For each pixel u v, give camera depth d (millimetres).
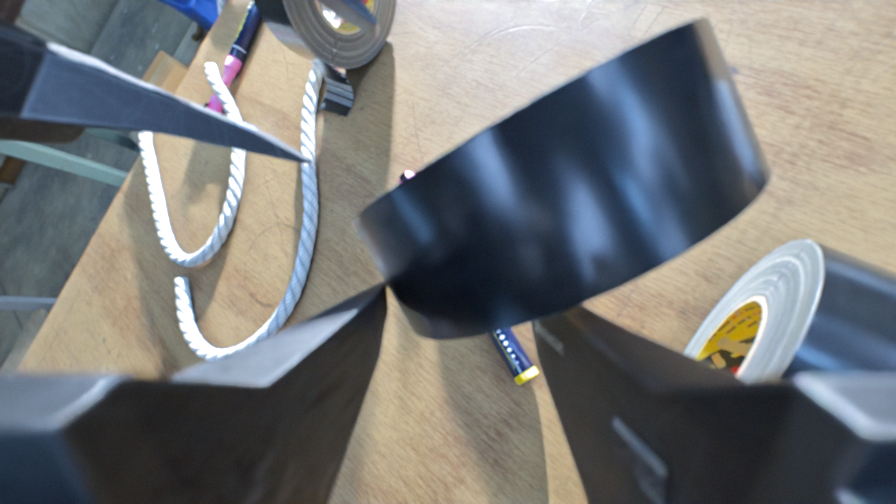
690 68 66
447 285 78
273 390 53
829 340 97
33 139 106
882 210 181
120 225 433
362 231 94
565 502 209
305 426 62
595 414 67
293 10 250
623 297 217
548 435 219
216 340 338
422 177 70
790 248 142
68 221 2078
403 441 252
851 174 188
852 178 188
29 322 1645
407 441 251
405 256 82
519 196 65
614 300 219
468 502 229
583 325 73
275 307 319
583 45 256
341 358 75
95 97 85
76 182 2125
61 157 1033
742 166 70
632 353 61
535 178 64
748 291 159
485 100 277
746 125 75
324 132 335
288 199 337
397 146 301
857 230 183
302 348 63
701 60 68
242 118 384
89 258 446
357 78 332
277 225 336
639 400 54
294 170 341
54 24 2202
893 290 104
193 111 92
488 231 69
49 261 2076
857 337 96
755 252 197
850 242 183
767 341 116
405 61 314
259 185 355
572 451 78
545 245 66
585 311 81
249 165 366
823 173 192
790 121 202
